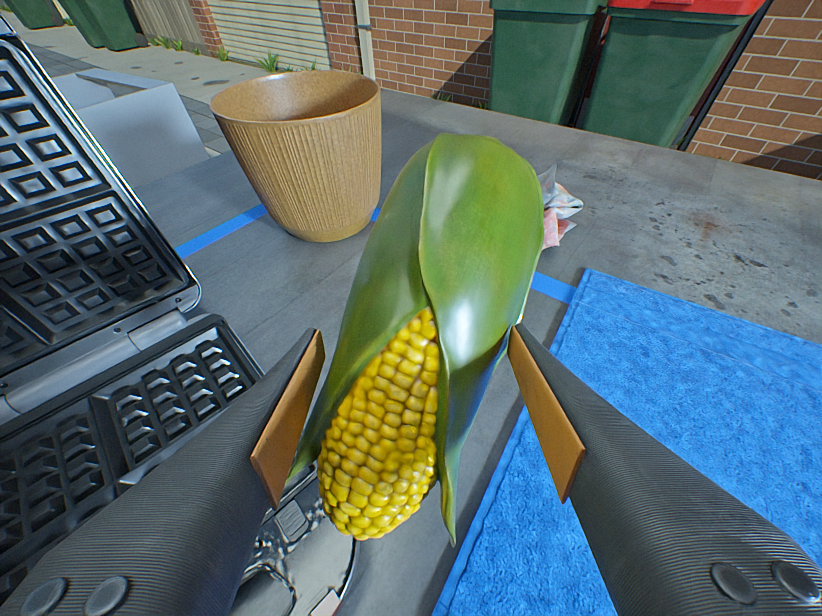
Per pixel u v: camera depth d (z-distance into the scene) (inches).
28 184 9.10
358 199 16.22
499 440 10.71
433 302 3.33
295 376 3.29
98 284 10.99
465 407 3.59
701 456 10.09
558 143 25.92
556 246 16.71
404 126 28.94
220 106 14.83
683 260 16.39
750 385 11.64
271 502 2.74
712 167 22.78
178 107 56.38
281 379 3.21
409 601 8.15
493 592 8.10
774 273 15.64
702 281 15.38
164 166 57.64
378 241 3.93
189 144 59.88
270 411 2.88
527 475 9.84
